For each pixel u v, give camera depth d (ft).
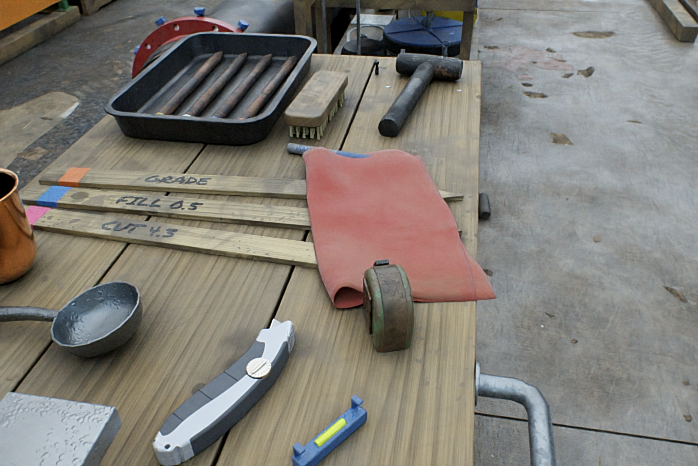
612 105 9.457
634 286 6.069
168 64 3.750
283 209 2.585
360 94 3.607
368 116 3.359
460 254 2.297
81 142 3.177
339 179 2.724
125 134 3.242
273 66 3.951
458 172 2.852
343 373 1.887
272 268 2.309
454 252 2.308
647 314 5.748
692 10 12.884
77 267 2.339
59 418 1.452
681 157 8.113
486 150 8.386
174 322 2.085
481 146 8.482
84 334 2.025
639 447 4.608
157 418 1.767
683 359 5.296
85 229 2.497
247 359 1.843
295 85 3.587
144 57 6.937
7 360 1.962
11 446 1.393
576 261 6.404
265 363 1.818
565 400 4.969
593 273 6.242
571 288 6.064
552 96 9.778
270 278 2.262
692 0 13.362
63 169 2.900
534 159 8.157
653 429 4.733
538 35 12.145
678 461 4.509
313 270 2.294
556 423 4.793
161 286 2.238
